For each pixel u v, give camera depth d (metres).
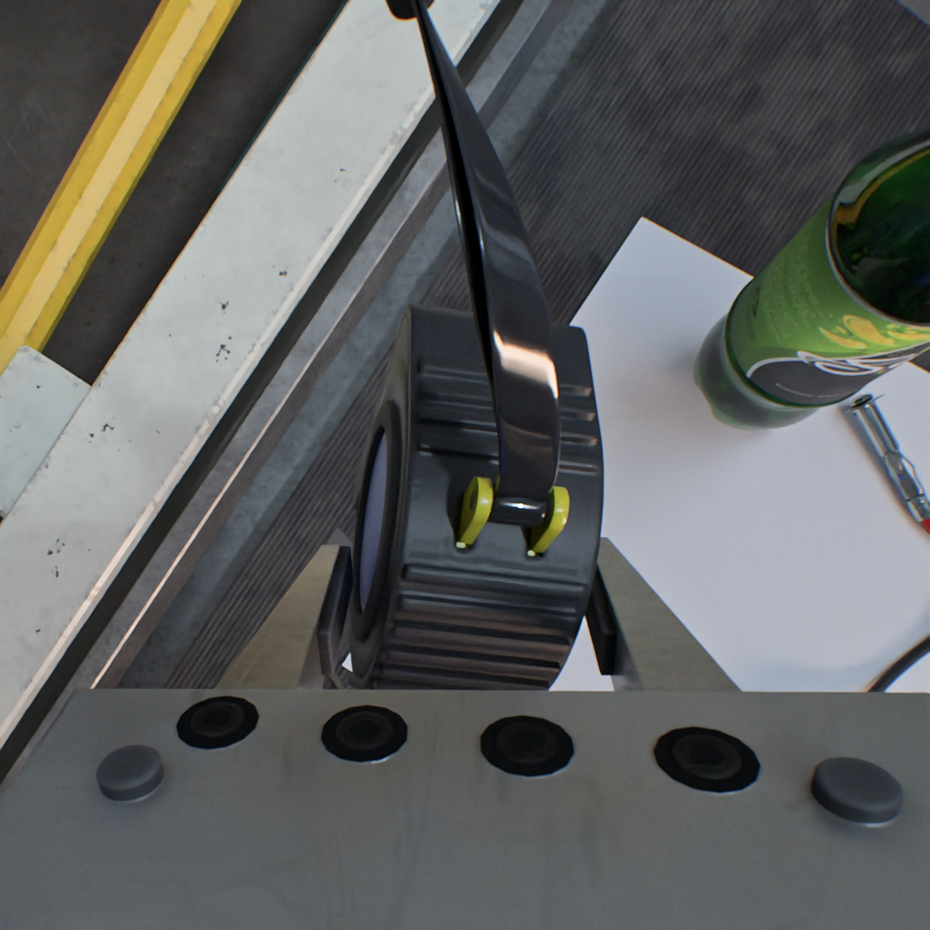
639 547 0.405
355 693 0.084
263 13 1.476
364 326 0.455
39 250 0.420
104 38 1.511
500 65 0.393
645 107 0.423
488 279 0.090
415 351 0.135
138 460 0.388
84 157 0.414
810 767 0.069
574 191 0.424
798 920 0.056
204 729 0.081
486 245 0.089
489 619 0.128
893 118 0.407
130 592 0.395
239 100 1.468
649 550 0.404
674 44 0.424
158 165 1.478
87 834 0.071
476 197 0.088
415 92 0.385
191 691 0.088
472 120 0.090
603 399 0.413
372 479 0.167
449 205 0.455
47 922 0.063
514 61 0.397
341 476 0.428
